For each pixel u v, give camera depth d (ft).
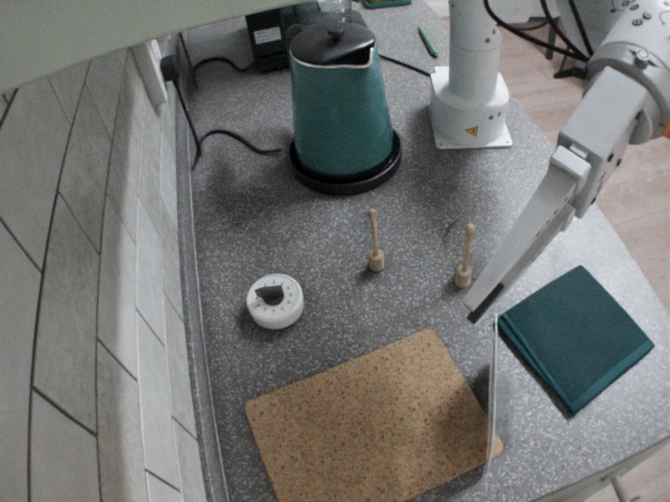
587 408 1.776
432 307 2.140
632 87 0.905
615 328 1.932
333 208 2.540
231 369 2.041
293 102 2.400
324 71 2.134
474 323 1.060
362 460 1.753
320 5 4.034
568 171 0.901
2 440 0.615
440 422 1.814
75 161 1.208
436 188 2.564
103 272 1.251
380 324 2.114
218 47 3.733
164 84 2.310
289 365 2.033
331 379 1.969
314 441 1.815
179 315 1.956
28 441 0.695
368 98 2.264
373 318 2.135
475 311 1.068
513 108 2.932
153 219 1.907
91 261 1.185
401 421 1.833
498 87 2.665
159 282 1.781
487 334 2.033
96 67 1.507
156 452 1.257
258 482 1.738
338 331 2.112
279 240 2.445
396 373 1.959
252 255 2.403
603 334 1.924
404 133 2.852
